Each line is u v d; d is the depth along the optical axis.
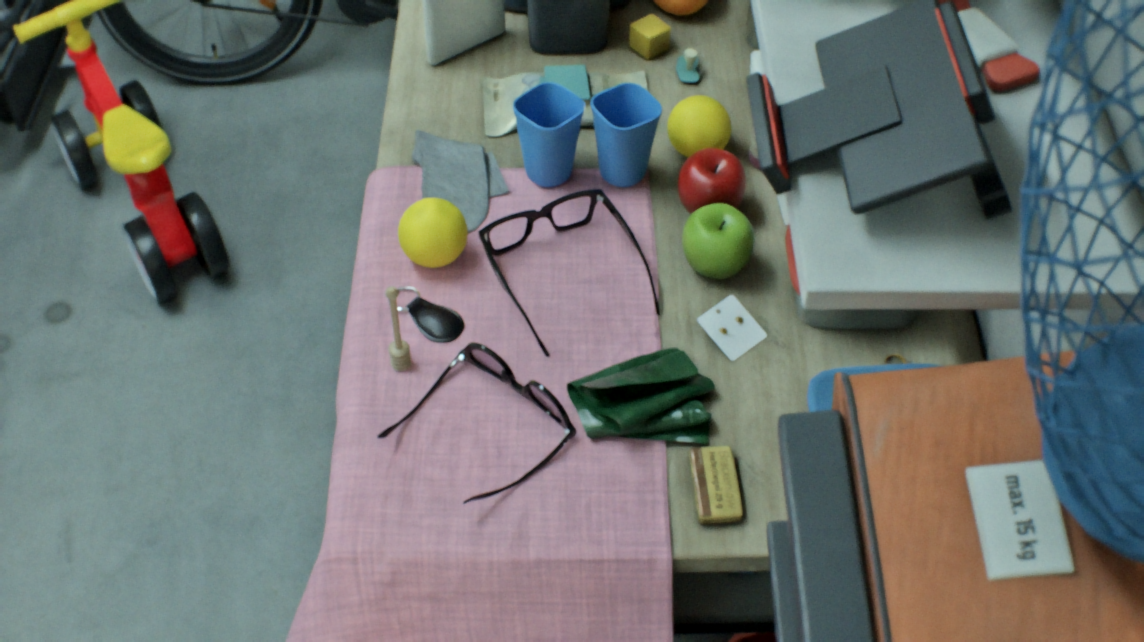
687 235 1.282
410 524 1.122
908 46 0.903
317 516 2.041
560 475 1.160
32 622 1.899
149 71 2.742
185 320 2.294
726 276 1.293
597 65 1.526
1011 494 0.711
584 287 1.302
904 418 0.765
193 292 2.337
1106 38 0.952
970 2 1.038
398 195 1.375
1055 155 0.920
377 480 1.148
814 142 0.892
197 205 2.258
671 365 1.207
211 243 2.253
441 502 1.140
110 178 2.528
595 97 1.338
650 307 1.287
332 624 1.110
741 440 1.188
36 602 1.922
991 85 0.961
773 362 1.247
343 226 2.445
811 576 0.715
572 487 1.152
